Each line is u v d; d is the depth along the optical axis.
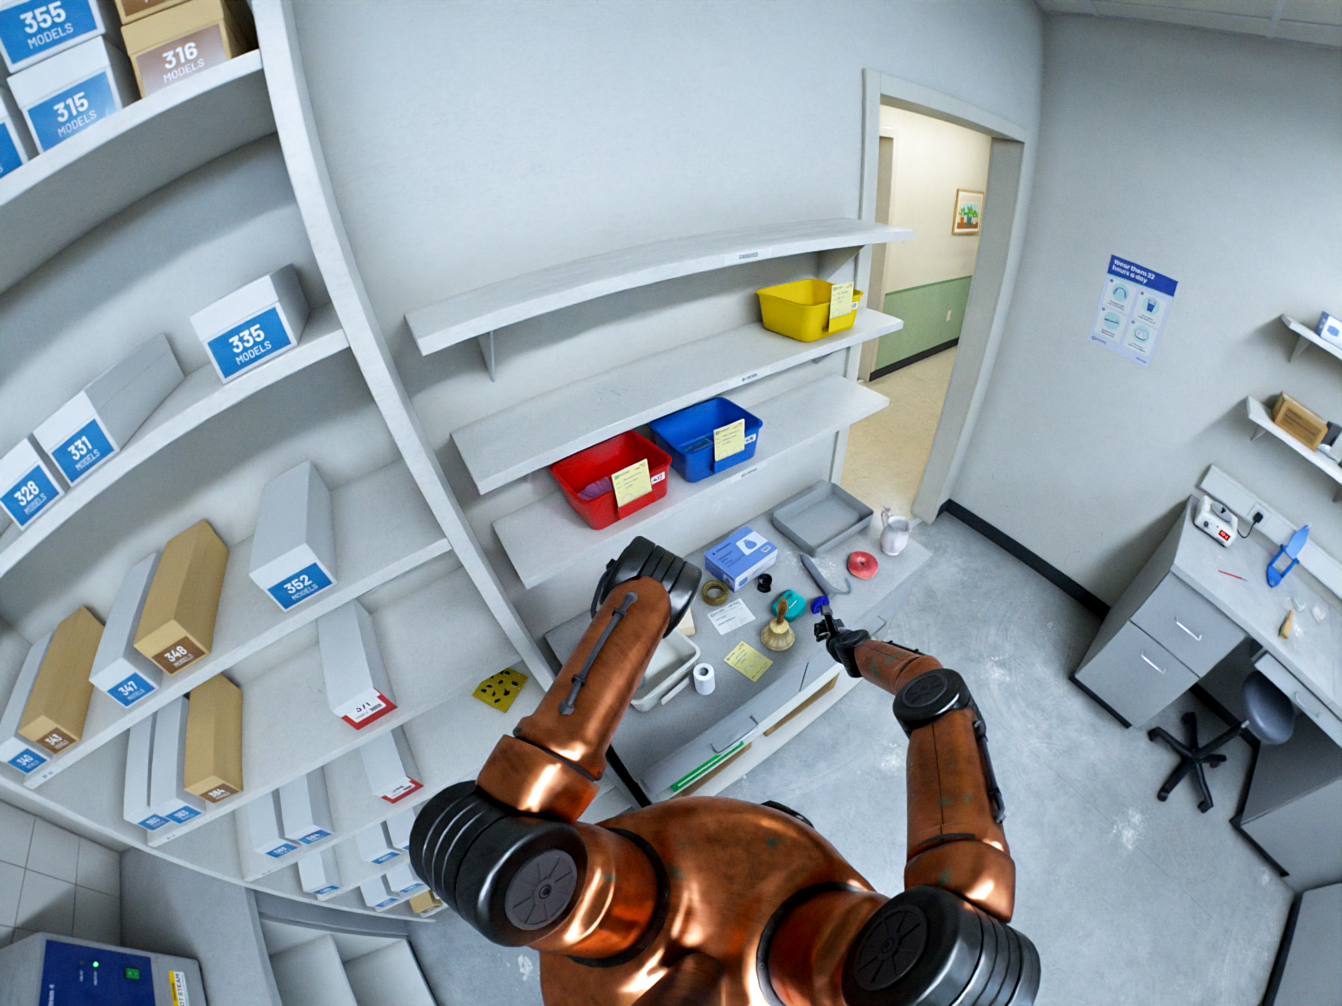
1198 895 0.828
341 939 0.880
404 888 1.018
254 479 0.557
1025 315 1.694
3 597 0.274
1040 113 1.106
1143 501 1.541
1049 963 0.906
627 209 0.692
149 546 0.471
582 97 0.534
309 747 0.602
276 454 0.564
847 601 1.162
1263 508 0.991
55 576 0.350
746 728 1.146
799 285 0.962
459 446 0.700
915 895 0.248
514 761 0.317
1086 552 1.902
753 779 1.649
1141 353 1.305
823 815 1.513
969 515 2.488
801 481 1.474
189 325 0.389
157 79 0.120
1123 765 1.370
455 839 0.269
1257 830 0.796
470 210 0.560
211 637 0.432
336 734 0.623
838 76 0.704
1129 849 1.106
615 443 0.931
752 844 0.413
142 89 0.116
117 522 0.417
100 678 0.302
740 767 1.586
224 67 0.147
